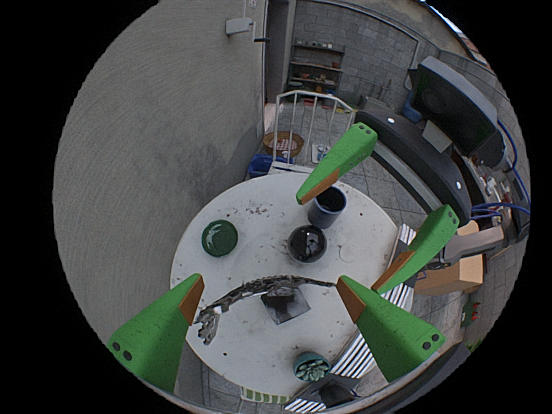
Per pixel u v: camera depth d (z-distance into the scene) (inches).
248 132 50.22
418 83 2.15
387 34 46.77
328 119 89.62
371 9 29.30
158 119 12.67
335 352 9.26
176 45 7.99
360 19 42.80
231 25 13.74
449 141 2.59
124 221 9.85
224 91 26.66
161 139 14.55
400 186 62.17
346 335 10.49
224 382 15.18
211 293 12.11
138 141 10.52
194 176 25.17
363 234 17.25
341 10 39.40
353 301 2.70
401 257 3.08
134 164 10.78
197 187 26.84
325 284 3.37
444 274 21.61
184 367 10.88
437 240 2.54
